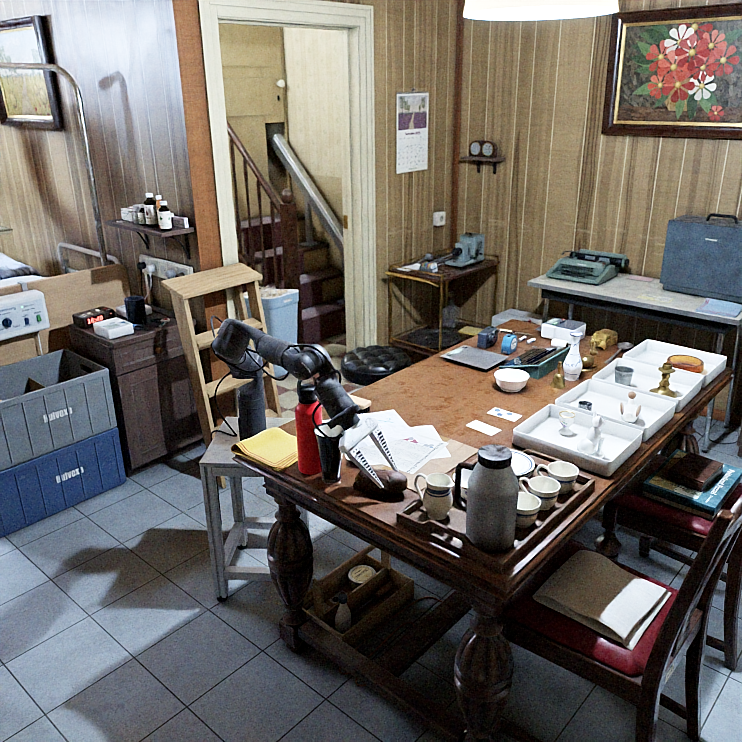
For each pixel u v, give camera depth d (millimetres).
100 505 3190
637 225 3888
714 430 3783
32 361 3278
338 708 2132
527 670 2259
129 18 3092
